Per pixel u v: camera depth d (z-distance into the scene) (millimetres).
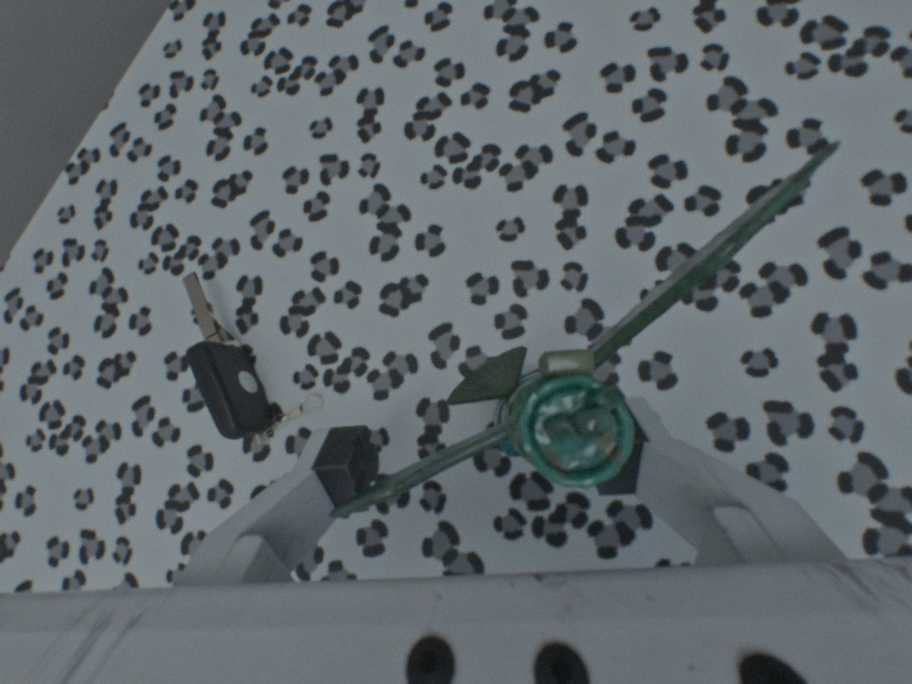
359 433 95
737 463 135
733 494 62
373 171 174
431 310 161
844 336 134
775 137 145
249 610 52
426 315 162
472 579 51
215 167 189
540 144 161
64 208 203
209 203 187
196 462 173
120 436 181
